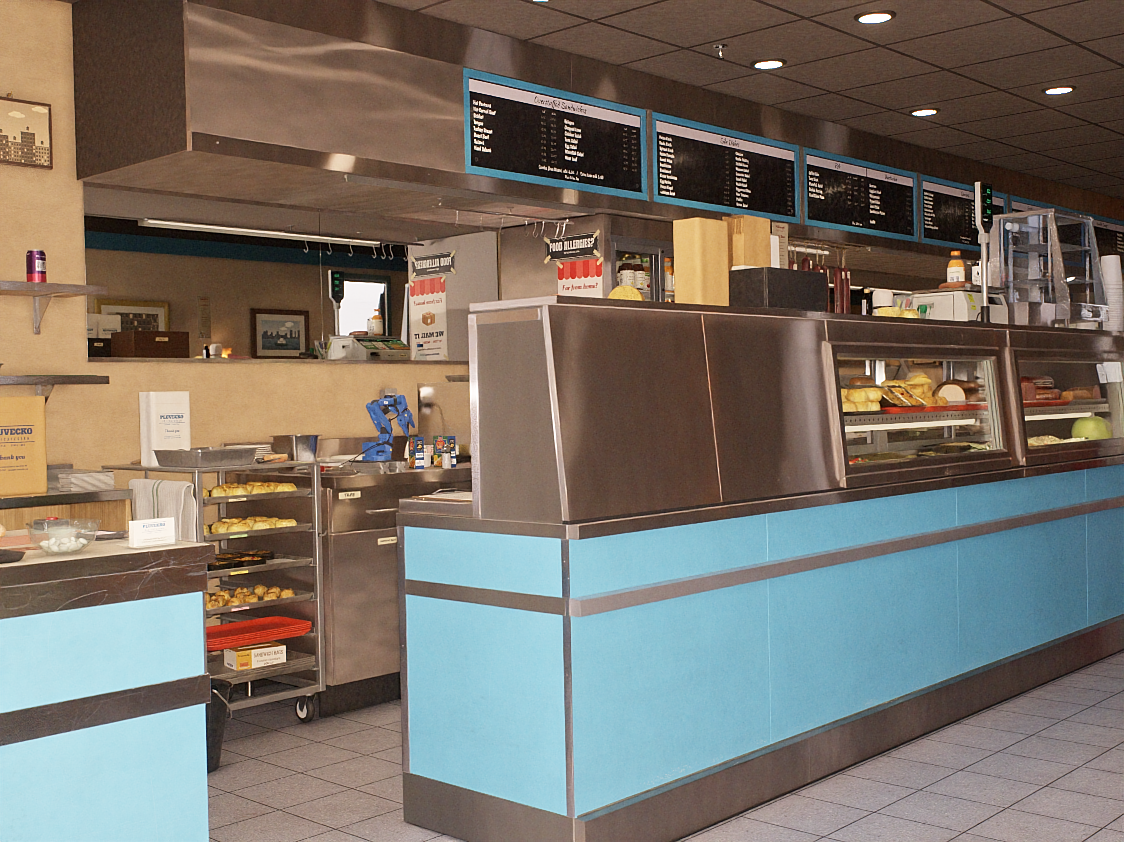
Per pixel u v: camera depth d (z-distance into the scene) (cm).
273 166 467.3
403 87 500.4
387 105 494.6
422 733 360.0
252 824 367.1
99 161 475.4
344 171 479.3
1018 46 575.9
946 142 794.9
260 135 453.0
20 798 222.9
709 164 646.1
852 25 537.4
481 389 340.5
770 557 385.0
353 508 490.6
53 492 444.6
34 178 475.9
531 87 552.6
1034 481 522.7
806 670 399.1
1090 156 853.7
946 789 385.7
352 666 490.0
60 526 283.9
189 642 246.7
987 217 545.1
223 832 360.8
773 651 386.0
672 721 350.6
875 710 425.3
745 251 406.1
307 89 467.6
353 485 486.9
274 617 494.8
